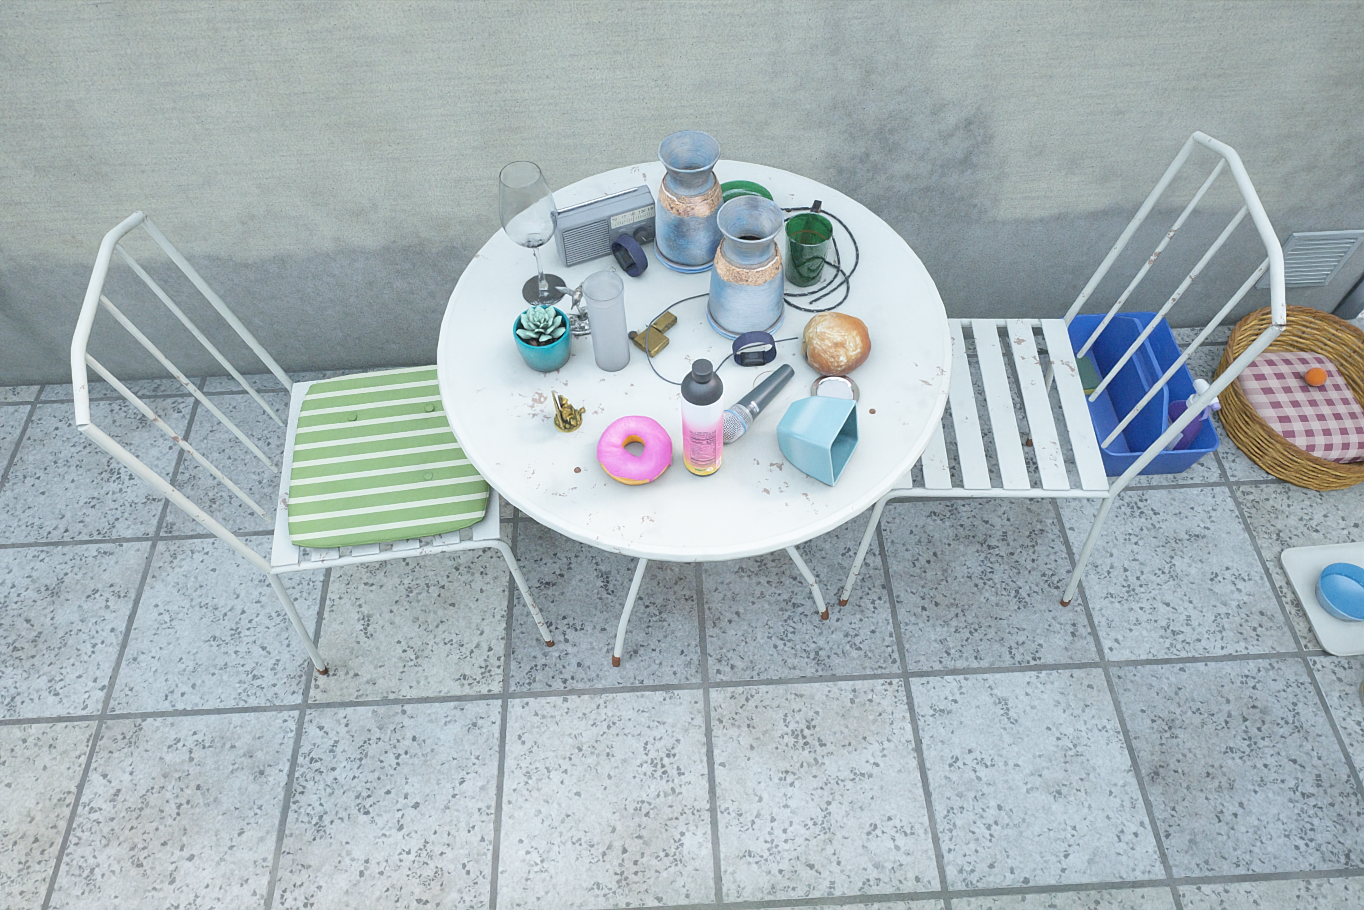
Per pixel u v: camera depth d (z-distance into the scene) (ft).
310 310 6.929
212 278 6.604
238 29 5.045
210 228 6.216
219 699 6.023
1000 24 5.235
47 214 6.051
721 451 4.018
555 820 5.569
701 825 5.538
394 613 6.330
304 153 5.745
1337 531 6.528
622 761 5.753
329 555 4.948
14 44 5.057
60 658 6.200
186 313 6.893
